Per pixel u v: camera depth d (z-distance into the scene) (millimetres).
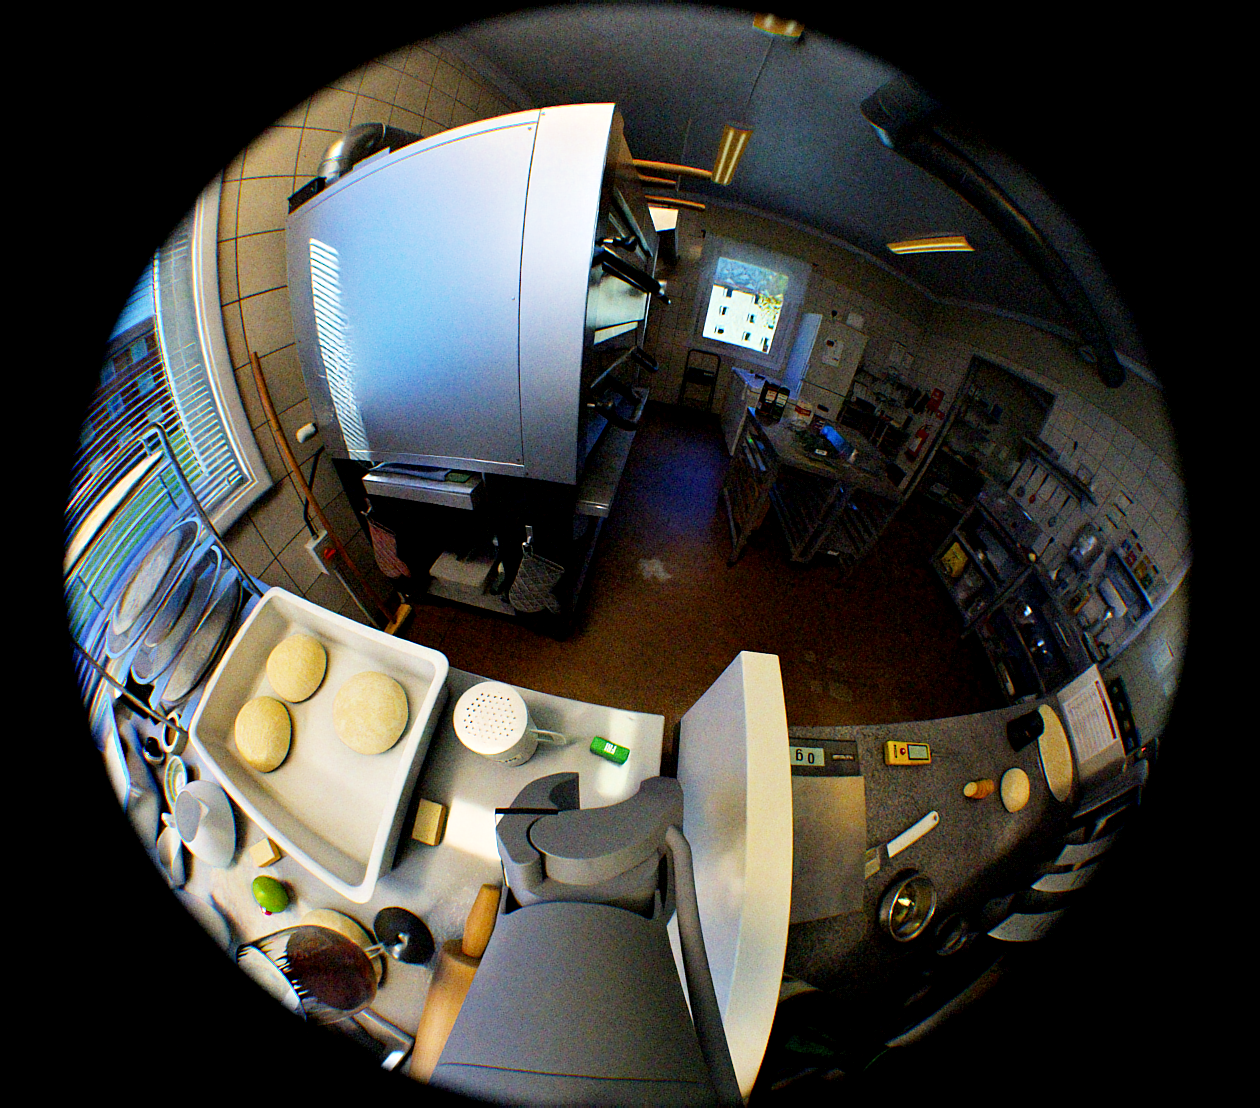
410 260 368
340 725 240
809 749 321
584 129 198
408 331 485
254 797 127
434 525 1615
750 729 191
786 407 2562
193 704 147
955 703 1254
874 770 317
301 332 435
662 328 3190
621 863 85
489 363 545
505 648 1313
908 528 2763
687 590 1702
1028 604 1235
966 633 1573
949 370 2076
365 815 208
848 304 2472
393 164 183
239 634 235
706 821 199
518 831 94
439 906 163
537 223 341
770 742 185
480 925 142
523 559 920
